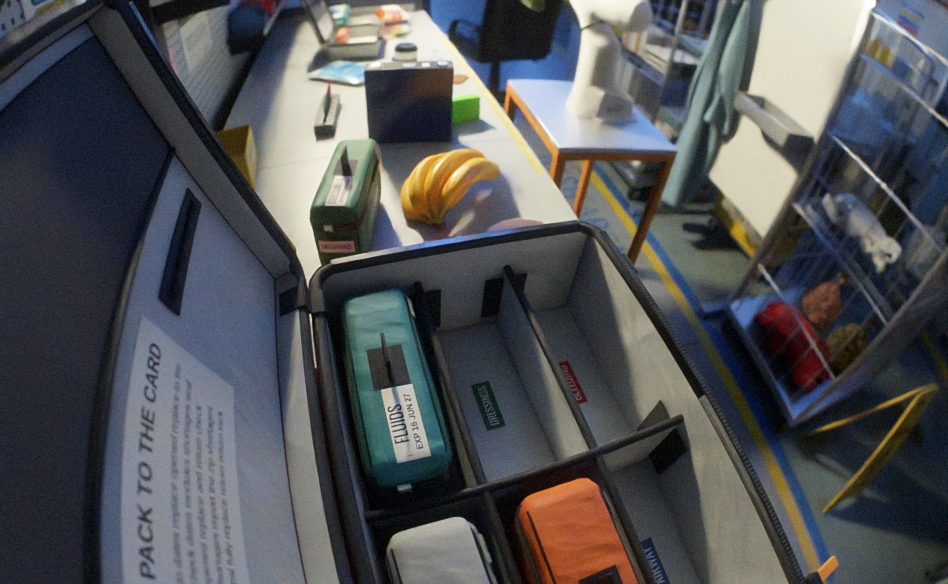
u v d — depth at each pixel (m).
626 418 0.495
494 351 0.551
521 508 0.324
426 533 0.298
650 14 0.881
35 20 0.102
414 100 0.817
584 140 1.072
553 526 0.302
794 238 1.682
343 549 0.262
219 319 0.290
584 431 0.381
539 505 0.314
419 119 0.851
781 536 0.268
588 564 0.281
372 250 0.675
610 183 2.451
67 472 0.112
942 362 1.562
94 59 0.185
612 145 1.069
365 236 0.608
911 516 1.106
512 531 0.352
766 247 1.403
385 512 0.324
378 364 0.385
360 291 0.470
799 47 1.106
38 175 0.133
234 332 0.305
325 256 0.604
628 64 2.429
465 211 0.747
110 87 0.203
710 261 2.077
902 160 2.054
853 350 1.355
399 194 0.770
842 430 1.437
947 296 0.979
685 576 0.371
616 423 0.492
